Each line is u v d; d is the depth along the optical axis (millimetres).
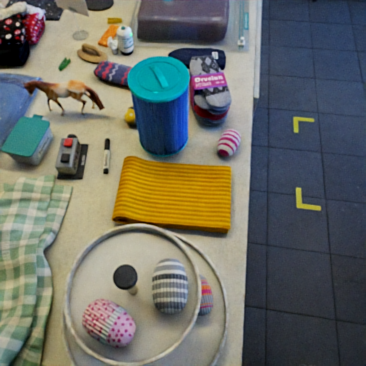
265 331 1422
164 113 810
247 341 1405
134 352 532
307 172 1809
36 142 967
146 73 809
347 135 1923
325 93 2093
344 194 1734
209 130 1048
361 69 2187
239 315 771
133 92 784
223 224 848
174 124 861
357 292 1486
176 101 793
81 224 903
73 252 864
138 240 627
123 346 507
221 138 969
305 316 1445
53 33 1326
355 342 1387
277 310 1462
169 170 942
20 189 911
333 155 1858
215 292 767
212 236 871
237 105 1096
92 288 585
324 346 1384
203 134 1041
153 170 941
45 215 901
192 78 1013
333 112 2013
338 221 1659
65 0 1199
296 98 2082
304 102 2062
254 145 1914
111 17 1338
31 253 806
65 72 1209
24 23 1208
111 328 498
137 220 862
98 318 504
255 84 1174
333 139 1913
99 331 501
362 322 1424
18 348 708
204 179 923
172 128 870
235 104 1099
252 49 1232
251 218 1686
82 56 1226
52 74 1206
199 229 875
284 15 2506
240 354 731
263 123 1992
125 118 1038
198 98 996
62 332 721
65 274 835
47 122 1004
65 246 873
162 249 616
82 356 711
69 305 572
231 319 768
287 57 2273
